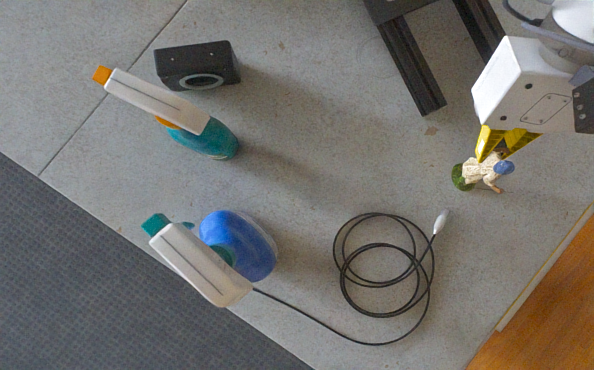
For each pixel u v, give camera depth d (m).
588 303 1.403
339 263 0.538
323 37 0.550
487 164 0.455
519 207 0.540
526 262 0.537
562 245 0.610
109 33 0.552
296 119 0.546
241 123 0.546
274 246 0.488
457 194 0.541
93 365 1.396
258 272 0.408
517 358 1.396
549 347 1.398
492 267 0.537
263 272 0.417
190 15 0.552
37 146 0.546
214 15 0.552
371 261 0.538
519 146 0.437
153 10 0.553
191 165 0.544
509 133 0.443
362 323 0.535
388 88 0.547
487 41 0.520
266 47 0.550
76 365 1.397
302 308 0.536
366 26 0.551
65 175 0.544
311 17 0.552
